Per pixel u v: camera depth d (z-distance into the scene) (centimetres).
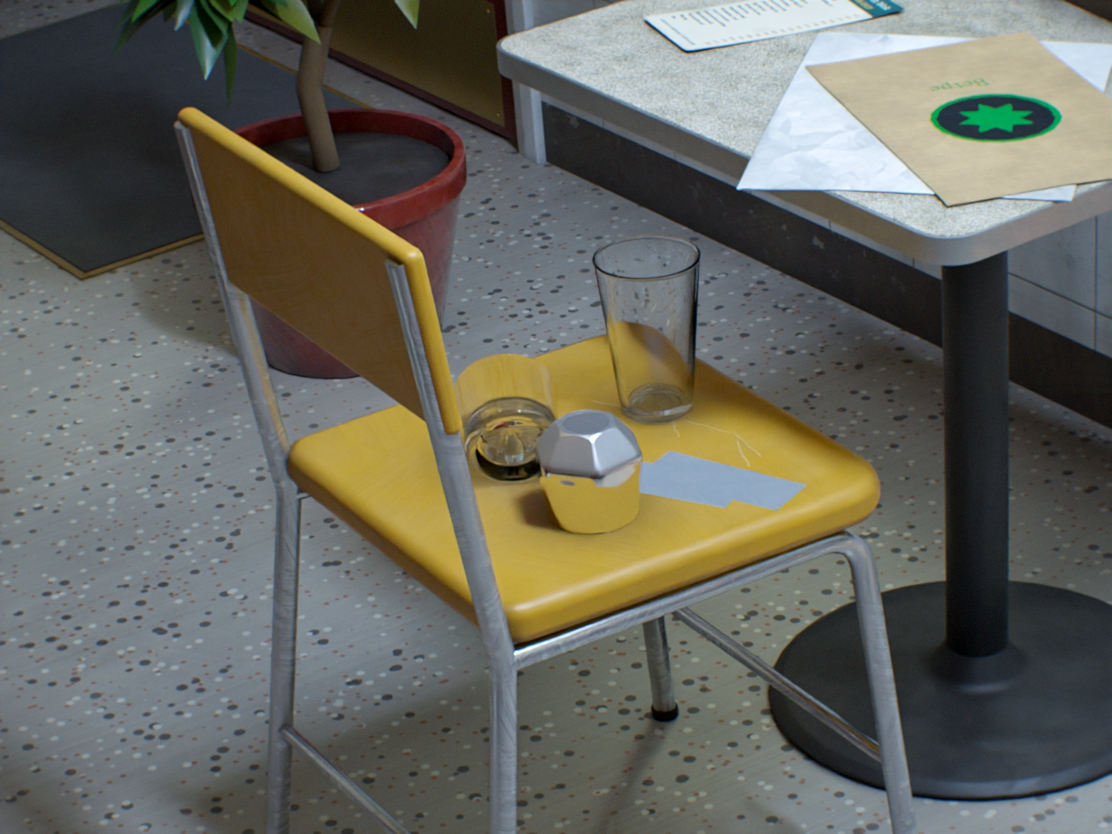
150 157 445.3
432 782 303.5
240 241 251.6
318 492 265.3
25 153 450.2
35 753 312.2
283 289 247.9
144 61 479.5
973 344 287.8
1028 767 295.7
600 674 318.7
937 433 358.7
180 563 344.1
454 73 446.6
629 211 418.6
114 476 362.9
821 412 365.1
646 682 316.8
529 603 244.4
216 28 354.5
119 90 469.4
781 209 393.8
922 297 376.7
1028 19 279.3
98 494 359.3
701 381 274.8
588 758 305.4
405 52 455.7
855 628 319.5
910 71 269.2
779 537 253.5
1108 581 327.6
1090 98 261.3
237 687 321.0
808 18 282.5
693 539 250.9
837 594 329.2
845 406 366.0
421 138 387.7
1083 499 343.1
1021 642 313.3
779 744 305.3
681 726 309.3
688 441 265.3
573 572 247.6
